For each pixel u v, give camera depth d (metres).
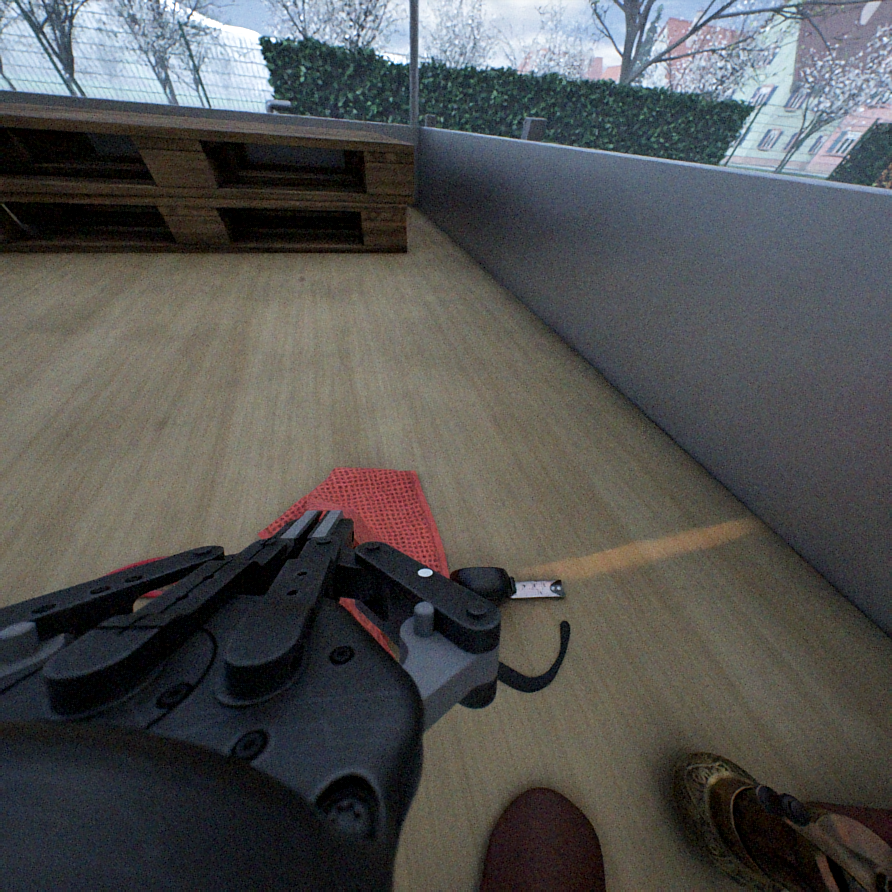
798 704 0.257
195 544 0.317
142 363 0.526
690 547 0.351
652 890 0.188
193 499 0.353
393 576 0.091
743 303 0.363
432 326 0.690
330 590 0.093
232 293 0.744
